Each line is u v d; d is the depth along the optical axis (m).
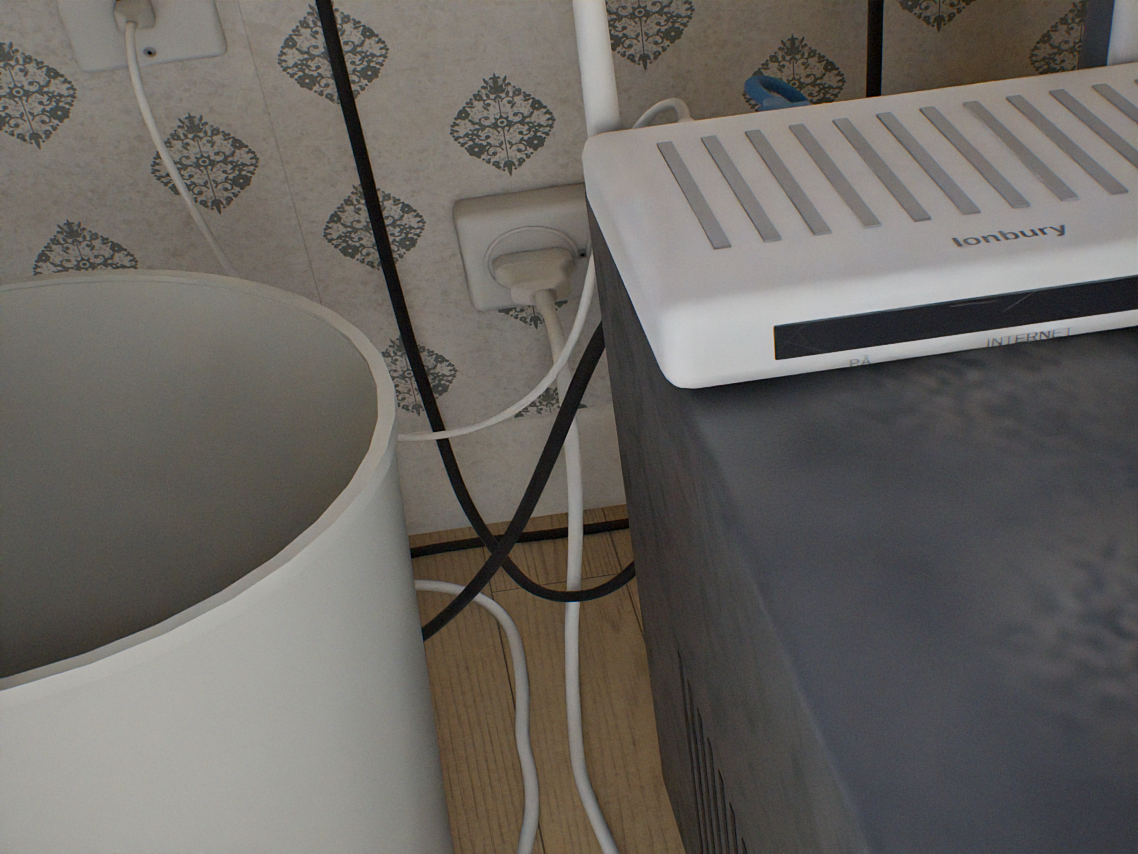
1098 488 0.348
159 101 0.708
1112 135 0.430
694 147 0.449
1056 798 0.276
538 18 0.708
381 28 0.701
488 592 0.838
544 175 0.759
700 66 0.734
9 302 0.600
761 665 0.347
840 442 0.372
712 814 0.520
